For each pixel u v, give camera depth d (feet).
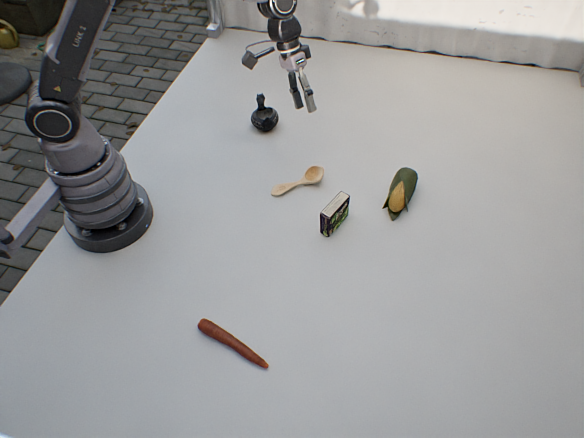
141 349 3.189
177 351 3.170
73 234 3.644
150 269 3.597
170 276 3.550
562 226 3.706
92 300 3.444
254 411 2.903
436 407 2.877
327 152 4.340
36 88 2.958
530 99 4.714
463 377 2.987
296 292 3.422
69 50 2.695
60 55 2.698
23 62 10.468
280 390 2.979
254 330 3.245
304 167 4.228
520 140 4.344
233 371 3.068
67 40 2.656
